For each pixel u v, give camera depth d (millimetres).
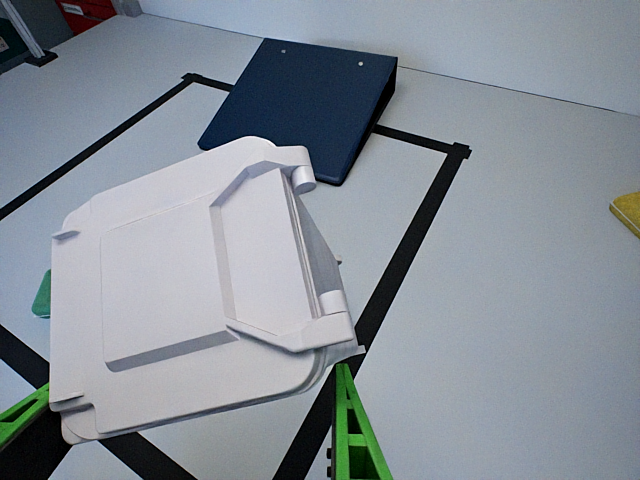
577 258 495
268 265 93
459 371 415
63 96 847
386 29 786
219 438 390
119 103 812
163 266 98
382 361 428
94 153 707
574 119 675
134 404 93
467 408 392
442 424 384
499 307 459
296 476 364
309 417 396
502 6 653
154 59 930
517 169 606
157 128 744
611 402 386
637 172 584
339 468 81
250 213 99
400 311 465
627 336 427
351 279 498
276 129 665
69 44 1018
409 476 358
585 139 640
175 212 102
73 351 103
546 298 463
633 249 498
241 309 92
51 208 622
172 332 92
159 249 100
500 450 366
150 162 679
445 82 778
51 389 102
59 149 723
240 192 101
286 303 89
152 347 92
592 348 421
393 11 752
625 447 361
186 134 725
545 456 361
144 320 95
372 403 401
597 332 432
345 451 85
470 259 505
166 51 953
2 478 89
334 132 640
